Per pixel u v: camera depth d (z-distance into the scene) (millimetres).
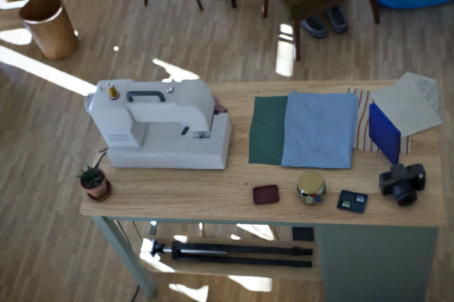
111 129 1998
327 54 3268
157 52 3487
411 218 1851
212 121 2080
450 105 2957
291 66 3262
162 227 2841
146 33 3590
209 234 2780
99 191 2034
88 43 3623
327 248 2076
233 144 2113
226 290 2616
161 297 2647
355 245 2034
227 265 2484
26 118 3367
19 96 3471
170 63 3421
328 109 2120
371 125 1968
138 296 2667
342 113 2099
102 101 1930
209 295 2616
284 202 1953
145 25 3630
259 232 2744
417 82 2131
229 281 2637
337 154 2008
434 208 1856
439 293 2460
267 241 2514
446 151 2819
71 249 2855
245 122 2158
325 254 2117
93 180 2022
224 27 3511
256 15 3523
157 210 2014
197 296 2623
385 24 3320
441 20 3270
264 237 2726
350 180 1958
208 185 2036
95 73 3474
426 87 2111
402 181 1841
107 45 3587
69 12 3810
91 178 1987
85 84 3439
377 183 1936
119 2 3785
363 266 2150
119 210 2039
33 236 2930
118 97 1923
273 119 2144
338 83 2187
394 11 3363
